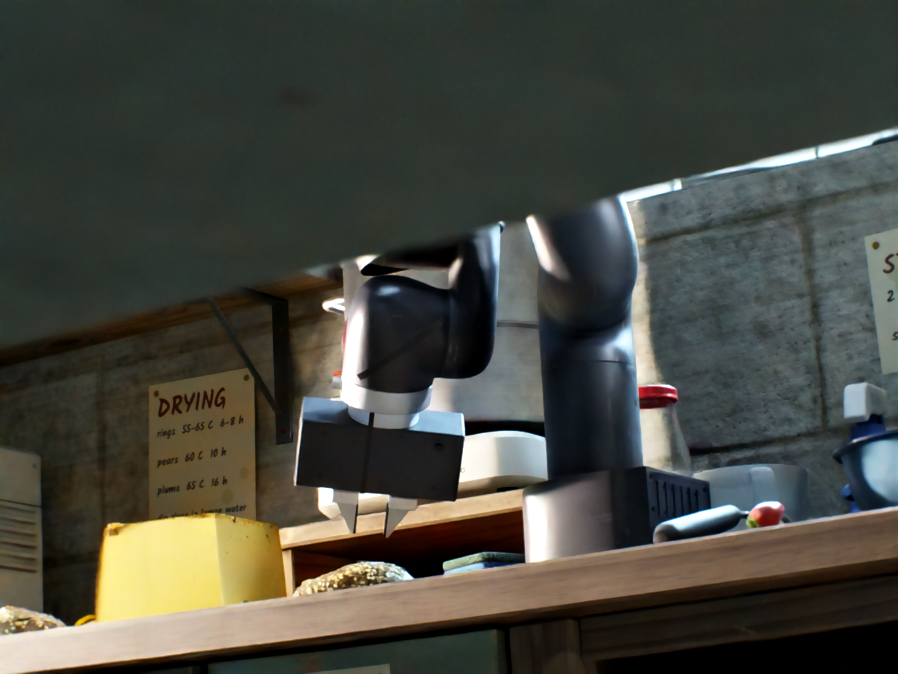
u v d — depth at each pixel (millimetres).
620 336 1888
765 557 1640
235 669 1926
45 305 386
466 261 1898
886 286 2335
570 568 1730
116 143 308
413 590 1807
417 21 271
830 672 2189
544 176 331
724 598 1708
